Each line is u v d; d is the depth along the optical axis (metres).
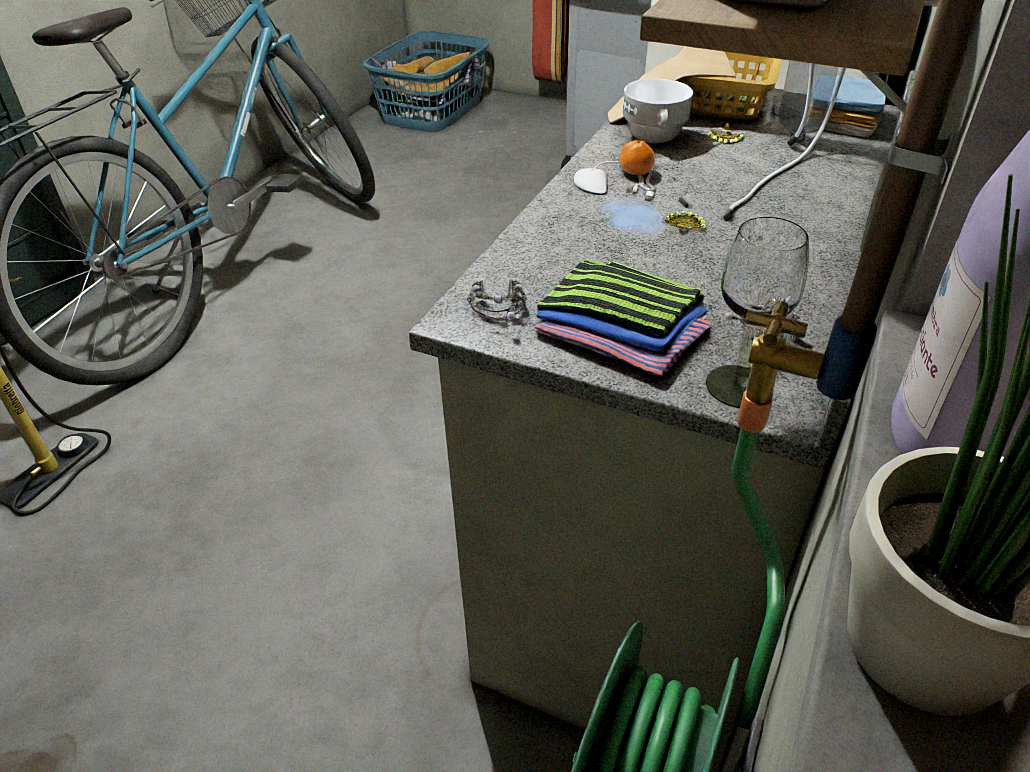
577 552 1.150
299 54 2.652
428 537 1.827
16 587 1.730
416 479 1.964
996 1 0.525
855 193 1.266
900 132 0.542
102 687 1.550
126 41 2.541
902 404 0.456
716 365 0.939
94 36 1.961
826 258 1.118
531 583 1.251
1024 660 0.283
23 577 1.750
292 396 2.205
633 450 0.974
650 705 0.738
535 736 1.471
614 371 0.933
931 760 0.326
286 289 2.612
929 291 0.553
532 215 1.220
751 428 0.742
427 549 1.801
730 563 1.024
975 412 0.274
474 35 3.836
